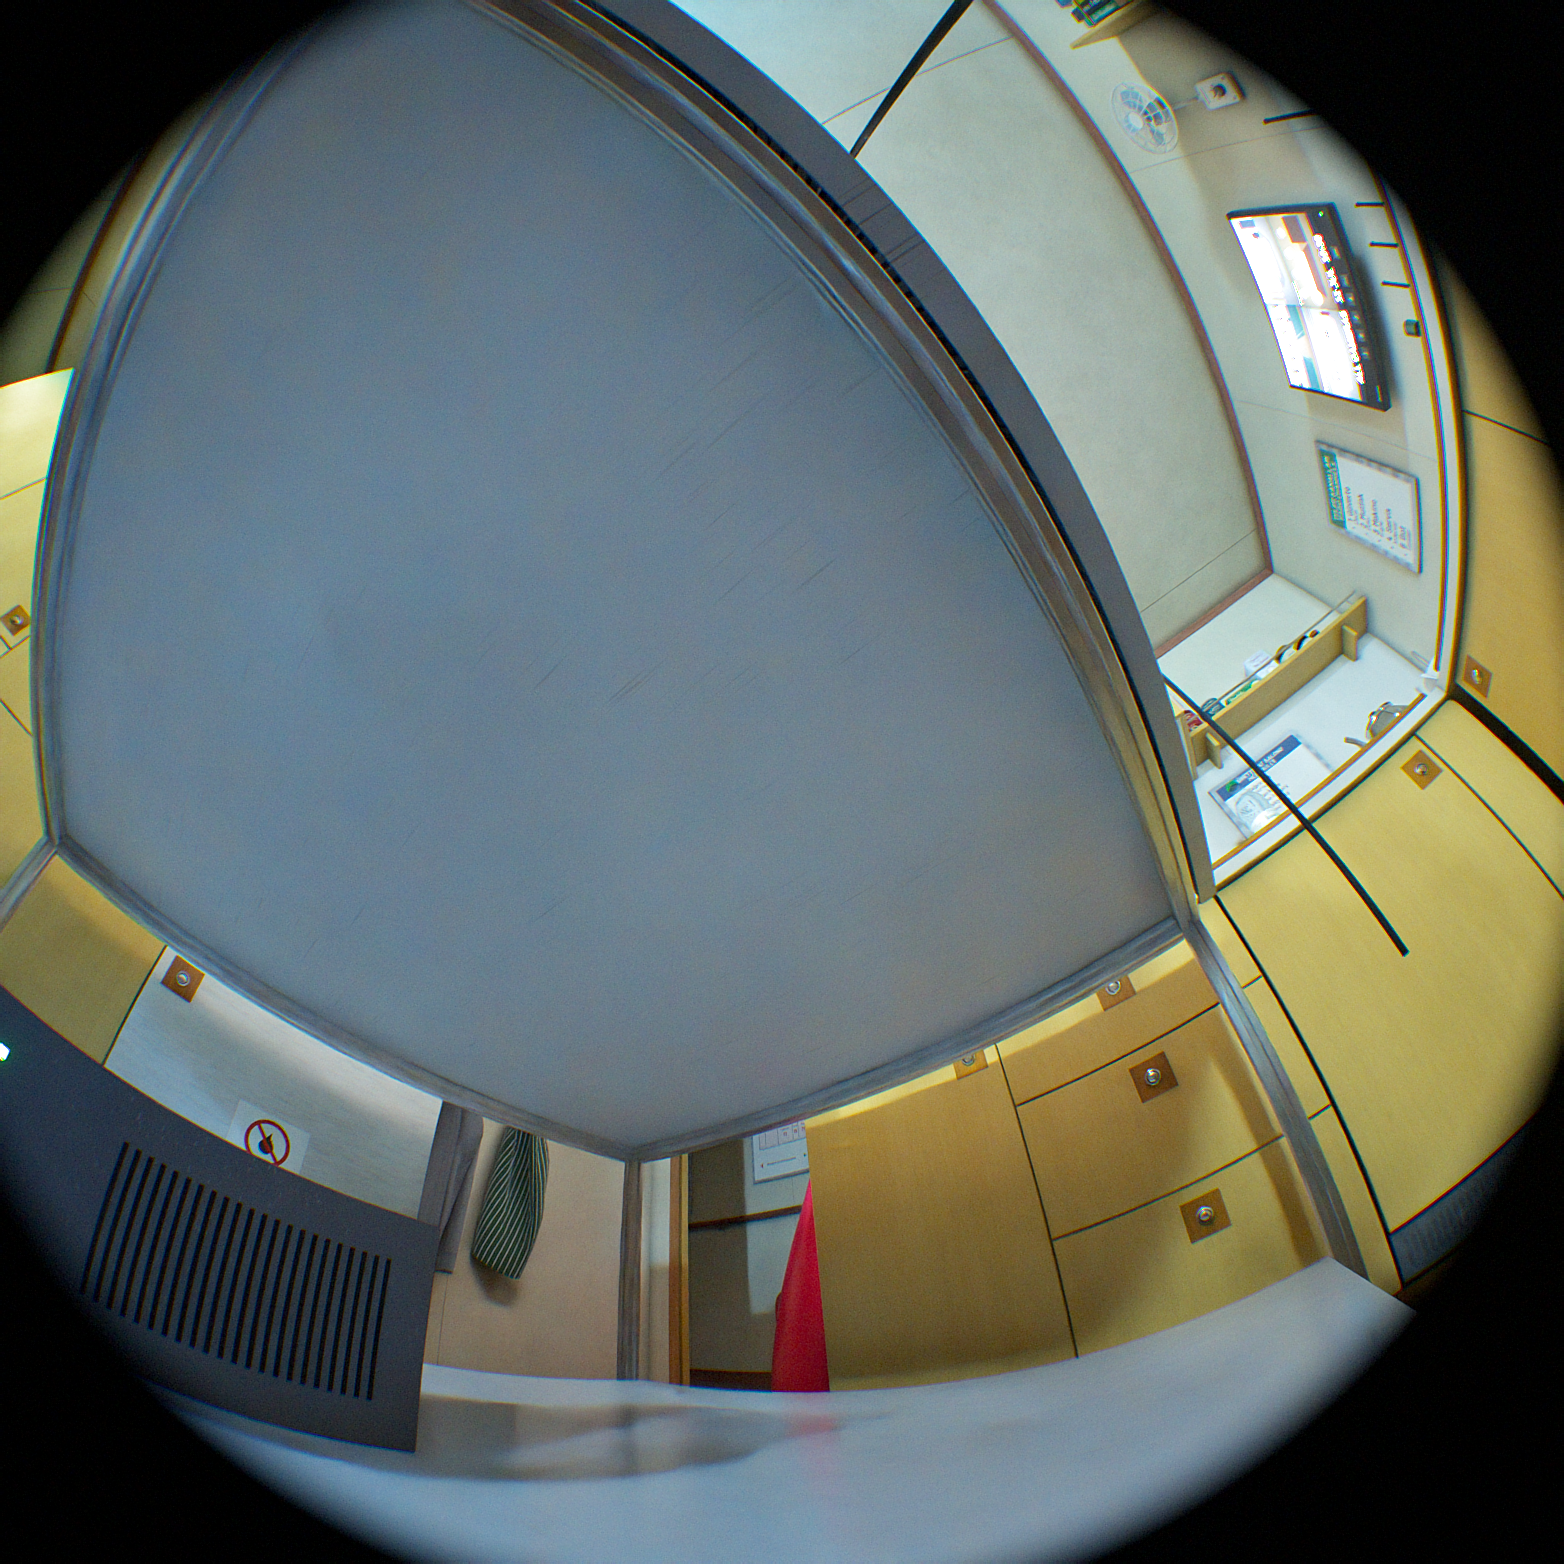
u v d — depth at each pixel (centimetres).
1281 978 66.2
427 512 36.0
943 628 43.7
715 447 35.1
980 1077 95.4
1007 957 72.9
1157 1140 66.1
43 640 32.2
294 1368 16.8
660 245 26.6
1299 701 130.3
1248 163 49.4
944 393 30.8
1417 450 62.6
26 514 59.5
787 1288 130.2
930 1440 26.0
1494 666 43.7
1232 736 141.9
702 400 33.1
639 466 35.6
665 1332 136.4
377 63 14.2
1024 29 58.3
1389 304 44.9
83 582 32.9
